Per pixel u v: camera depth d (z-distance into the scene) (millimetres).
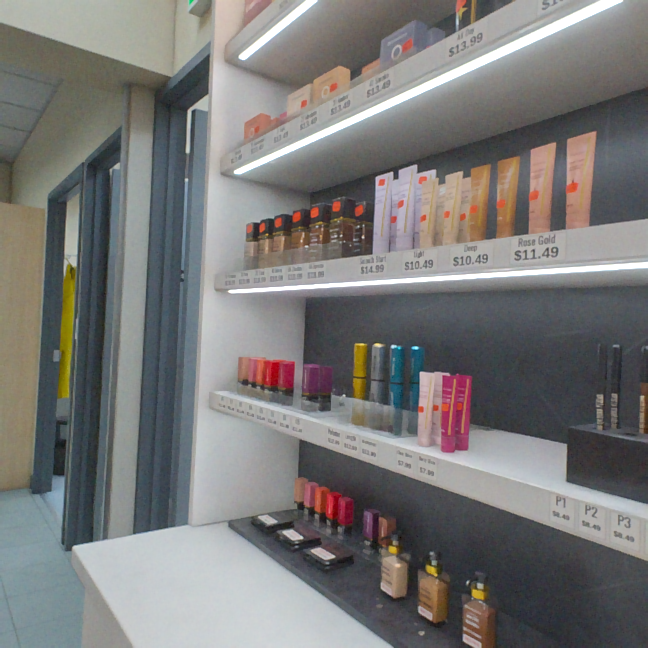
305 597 816
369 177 1058
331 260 775
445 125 792
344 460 1081
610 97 683
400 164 983
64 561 2909
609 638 662
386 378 993
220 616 755
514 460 603
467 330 850
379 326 1015
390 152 920
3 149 5448
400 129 814
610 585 663
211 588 832
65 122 3655
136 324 2114
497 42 564
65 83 3701
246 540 1019
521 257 526
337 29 964
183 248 3284
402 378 710
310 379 871
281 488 1186
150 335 2125
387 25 945
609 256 459
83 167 3153
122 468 2092
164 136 2147
